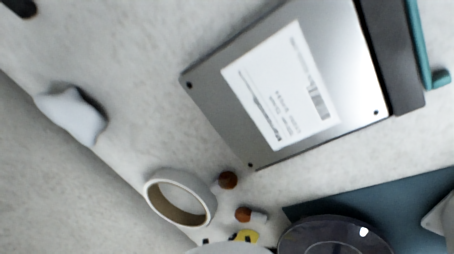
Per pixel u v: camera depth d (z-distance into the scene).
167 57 0.243
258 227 0.403
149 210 0.422
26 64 0.272
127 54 0.247
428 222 0.333
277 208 0.366
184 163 0.334
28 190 0.300
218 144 0.304
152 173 0.357
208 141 0.303
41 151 0.316
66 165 0.335
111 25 0.231
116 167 0.360
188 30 0.224
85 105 0.268
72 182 0.338
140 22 0.226
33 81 0.285
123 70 0.259
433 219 0.322
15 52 0.264
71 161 0.340
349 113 0.226
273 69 0.210
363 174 0.301
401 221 0.341
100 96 0.284
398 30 0.177
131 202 0.399
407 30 0.177
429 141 0.259
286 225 0.389
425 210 0.321
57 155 0.329
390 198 0.316
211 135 0.297
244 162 0.284
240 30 0.195
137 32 0.232
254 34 0.195
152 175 0.359
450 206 0.292
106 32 0.236
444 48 0.203
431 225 0.330
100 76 0.268
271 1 0.200
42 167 0.314
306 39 0.192
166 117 0.289
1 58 0.271
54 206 0.318
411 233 0.354
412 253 0.383
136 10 0.220
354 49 0.191
